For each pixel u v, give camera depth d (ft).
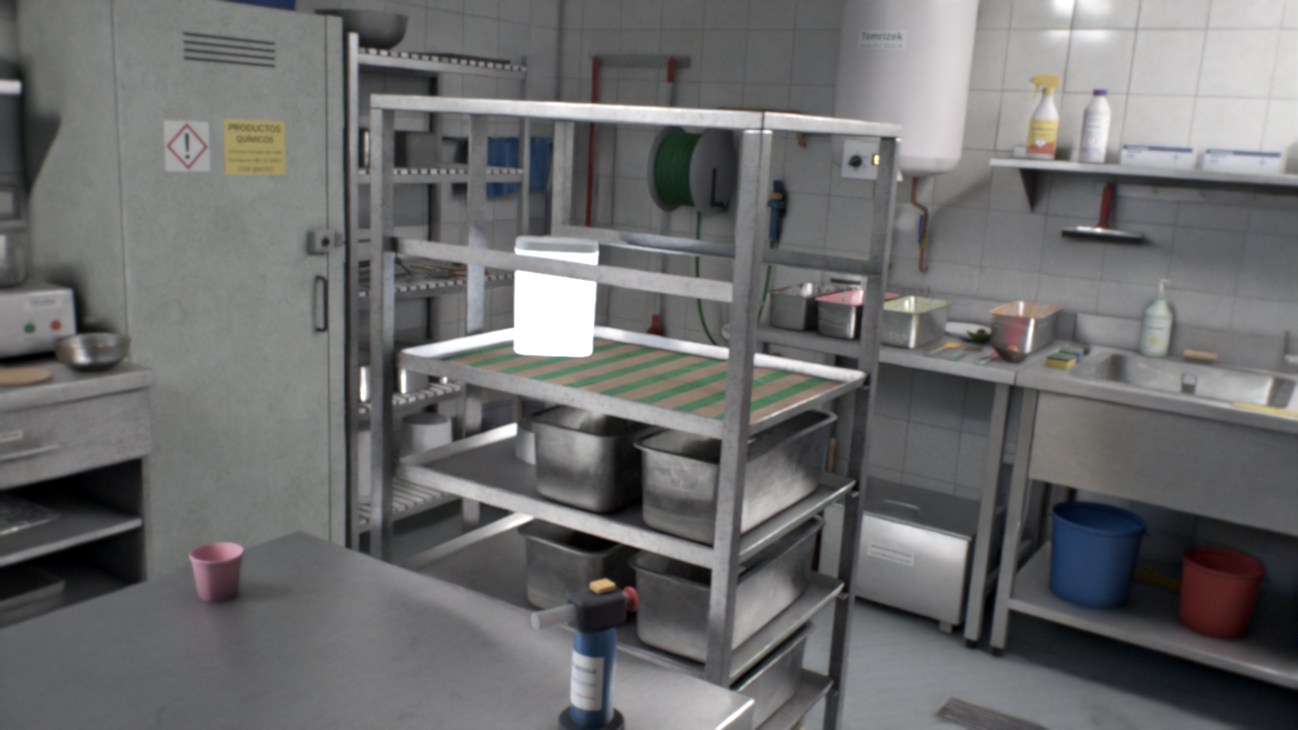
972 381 13.005
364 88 12.834
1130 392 9.858
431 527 13.651
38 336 8.632
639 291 15.496
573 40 15.490
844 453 14.081
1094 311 12.120
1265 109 10.931
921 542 11.479
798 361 5.624
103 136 9.031
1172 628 10.384
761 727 5.404
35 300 8.565
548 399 4.845
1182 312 11.626
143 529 8.982
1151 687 10.589
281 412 10.683
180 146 9.331
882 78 11.536
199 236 9.626
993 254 12.645
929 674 10.598
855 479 5.570
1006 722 9.815
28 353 8.596
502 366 5.393
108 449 8.514
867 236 13.471
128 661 4.141
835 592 5.573
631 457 5.055
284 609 4.641
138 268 9.199
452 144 14.181
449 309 14.638
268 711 3.853
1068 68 11.897
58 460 8.195
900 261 13.283
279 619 4.548
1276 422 9.244
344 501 11.560
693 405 4.842
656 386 5.158
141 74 8.944
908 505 11.656
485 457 5.779
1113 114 11.715
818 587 5.731
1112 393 9.945
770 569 5.100
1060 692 10.391
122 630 4.379
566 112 4.472
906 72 11.446
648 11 14.736
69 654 4.168
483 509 14.379
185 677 4.049
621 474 5.008
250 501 10.549
